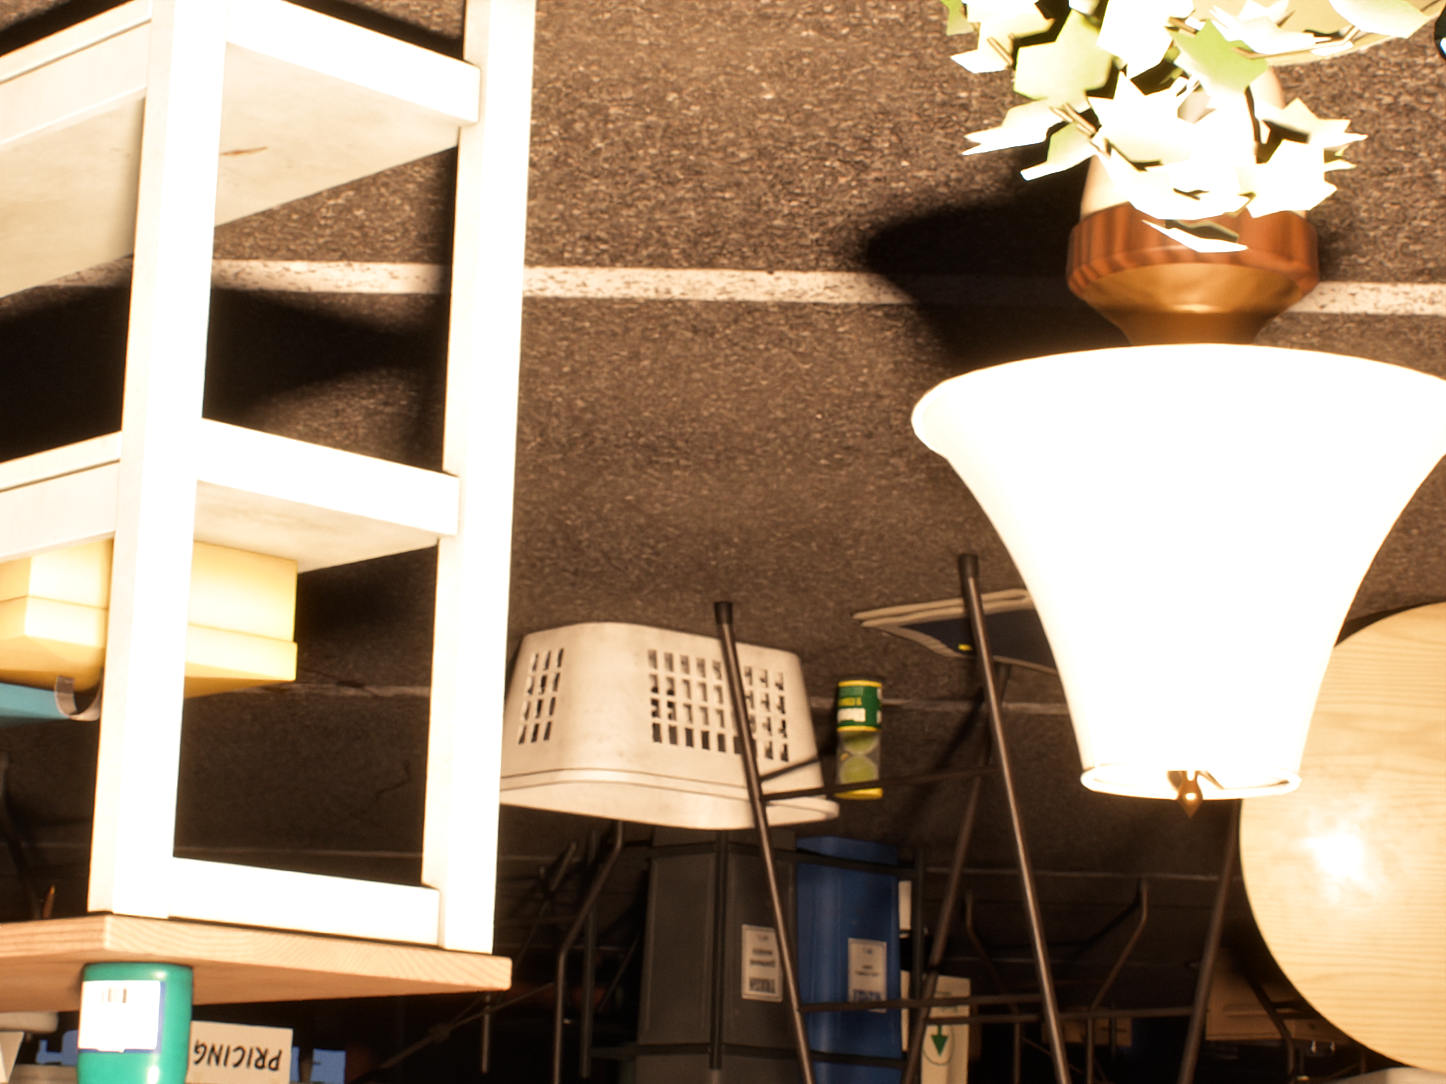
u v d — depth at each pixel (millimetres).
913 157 3042
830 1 2667
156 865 2284
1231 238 1268
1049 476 2199
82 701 6394
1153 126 1219
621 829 7493
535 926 8433
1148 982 12134
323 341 3741
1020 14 1245
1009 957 11293
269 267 3459
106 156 2734
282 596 2674
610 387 3901
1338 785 4943
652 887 7980
